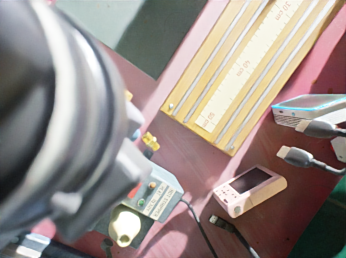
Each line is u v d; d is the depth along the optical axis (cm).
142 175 8.1
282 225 46.1
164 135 38.9
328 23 39.5
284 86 41.7
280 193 45.0
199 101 36.8
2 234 6.7
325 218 45.6
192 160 40.6
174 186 32.7
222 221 42.7
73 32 6.6
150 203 32.2
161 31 35.9
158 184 32.0
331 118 34.1
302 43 38.6
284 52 38.9
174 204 33.0
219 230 43.7
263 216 45.1
